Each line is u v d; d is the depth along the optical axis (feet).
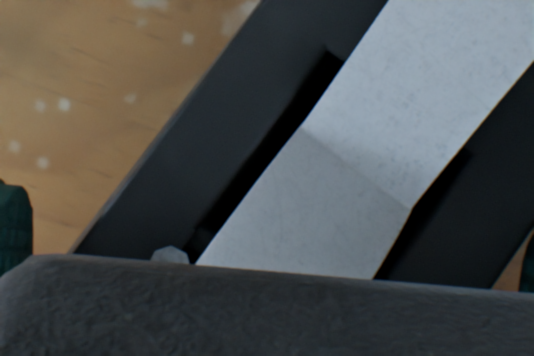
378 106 0.417
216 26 0.599
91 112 0.622
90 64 0.622
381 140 0.420
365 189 0.419
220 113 0.470
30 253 0.480
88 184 0.623
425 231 0.449
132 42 0.614
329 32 0.465
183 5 0.605
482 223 0.446
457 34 0.392
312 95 0.533
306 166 0.416
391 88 0.412
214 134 0.468
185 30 0.605
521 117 0.441
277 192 0.403
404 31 0.402
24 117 0.634
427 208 0.470
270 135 0.501
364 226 0.404
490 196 0.447
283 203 0.401
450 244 0.446
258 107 0.468
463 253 0.445
